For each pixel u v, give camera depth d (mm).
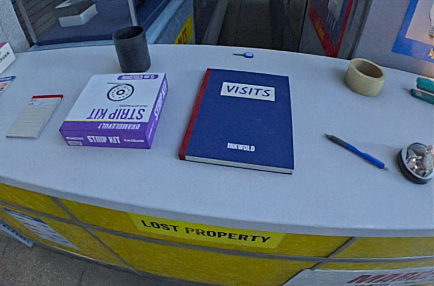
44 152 449
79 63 662
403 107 502
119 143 438
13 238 1185
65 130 423
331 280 680
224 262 636
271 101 492
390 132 452
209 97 505
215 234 474
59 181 405
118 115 439
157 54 659
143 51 565
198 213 365
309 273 624
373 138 443
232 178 400
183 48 674
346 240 424
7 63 705
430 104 511
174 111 506
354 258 500
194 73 590
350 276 628
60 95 553
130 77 515
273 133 437
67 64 666
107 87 497
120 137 425
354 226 335
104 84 505
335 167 404
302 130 461
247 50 656
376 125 465
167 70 604
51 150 452
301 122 475
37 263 1176
